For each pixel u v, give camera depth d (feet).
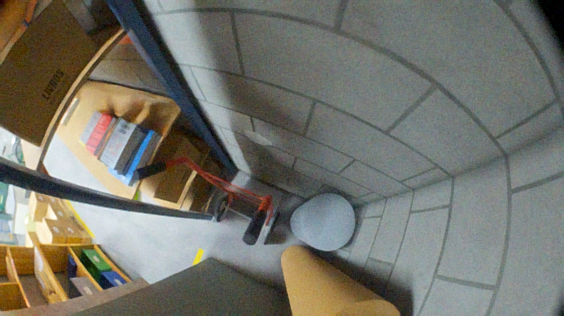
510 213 0.453
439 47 0.466
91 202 1.201
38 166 0.622
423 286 1.062
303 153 2.437
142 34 0.990
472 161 0.878
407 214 1.807
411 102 0.887
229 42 1.092
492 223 0.604
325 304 1.179
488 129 0.574
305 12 0.691
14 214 2.487
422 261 1.236
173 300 1.993
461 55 0.405
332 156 2.137
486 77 0.369
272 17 0.791
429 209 1.436
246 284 3.969
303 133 1.953
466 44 0.337
